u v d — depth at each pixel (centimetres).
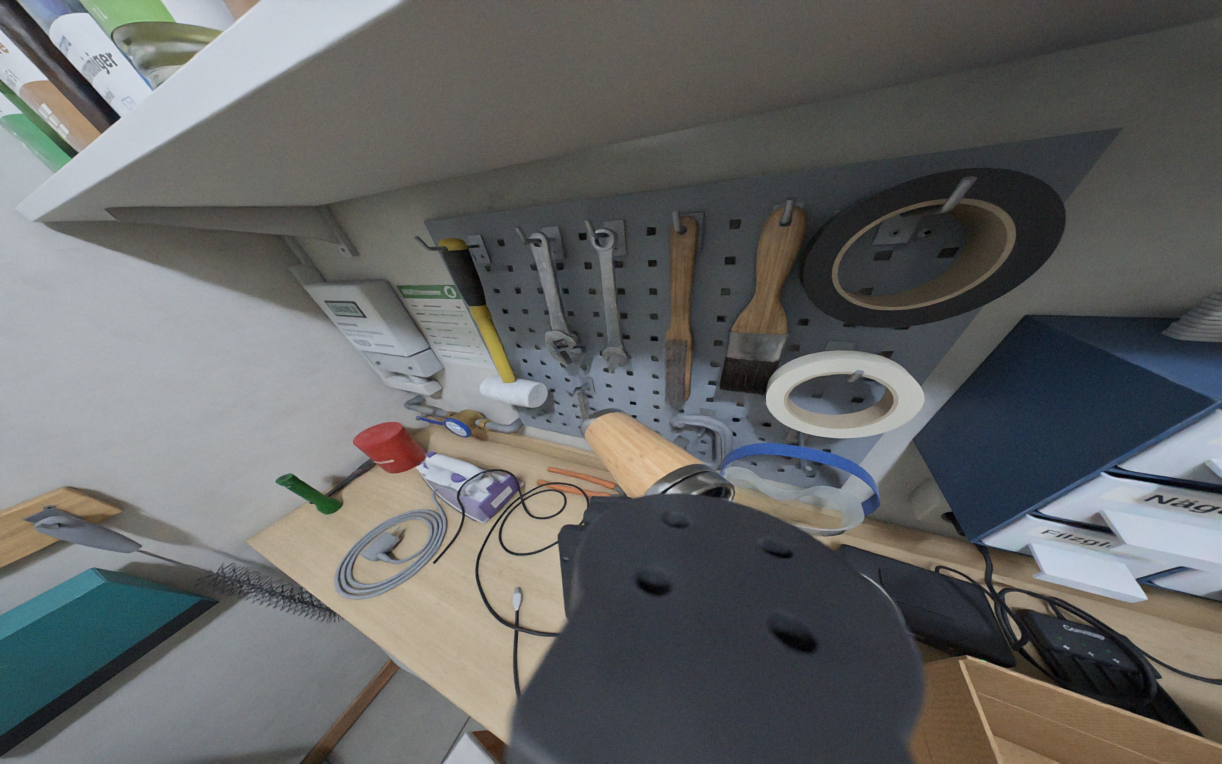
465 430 66.7
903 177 20.9
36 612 38.8
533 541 54.1
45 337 39.0
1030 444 21.7
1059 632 35.3
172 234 45.7
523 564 50.5
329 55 10.5
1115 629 37.0
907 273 24.3
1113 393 17.6
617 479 29.5
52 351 39.6
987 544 24.1
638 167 28.0
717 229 27.3
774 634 5.3
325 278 61.3
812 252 20.7
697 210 26.9
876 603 5.5
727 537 7.2
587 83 14.5
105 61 20.8
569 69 13.0
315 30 9.9
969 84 18.5
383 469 72.5
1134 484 17.1
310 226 46.3
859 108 20.7
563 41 11.0
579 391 46.8
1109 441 17.2
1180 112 16.6
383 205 42.6
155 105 15.0
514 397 47.0
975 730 19.7
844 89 18.6
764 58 13.7
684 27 10.9
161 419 48.2
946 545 43.0
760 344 29.1
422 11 8.9
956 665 22.1
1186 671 33.4
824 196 23.1
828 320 28.9
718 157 25.3
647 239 30.3
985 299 18.7
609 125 21.1
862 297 23.7
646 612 5.0
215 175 24.0
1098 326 21.4
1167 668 33.6
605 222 30.5
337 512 64.0
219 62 12.0
